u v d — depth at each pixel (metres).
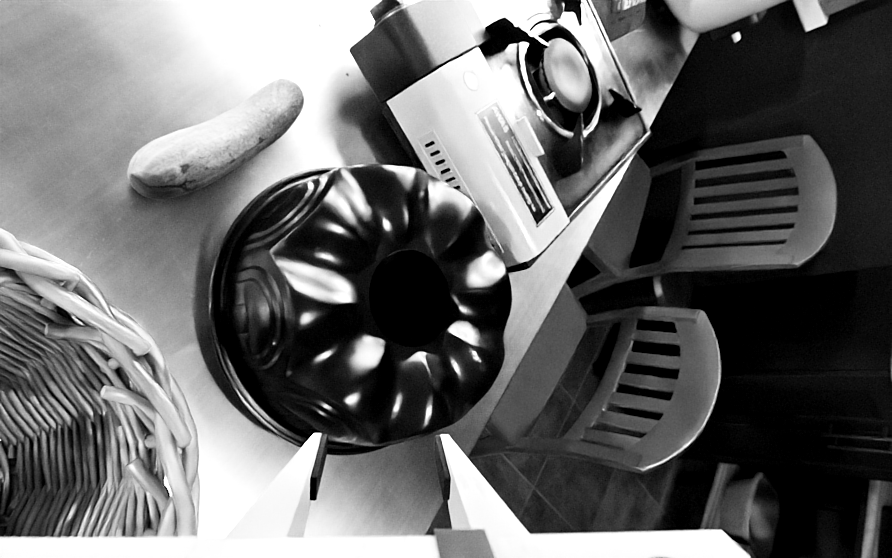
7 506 0.347
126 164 0.422
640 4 0.864
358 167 0.431
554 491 1.847
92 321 0.250
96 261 0.401
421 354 0.442
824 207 1.290
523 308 0.684
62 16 0.406
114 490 0.291
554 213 0.589
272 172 0.497
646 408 1.102
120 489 0.286
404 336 0.456
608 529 2.004
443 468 0.173
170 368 0.423
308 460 0.168
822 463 1.729
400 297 0.499
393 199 0.435
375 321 0.421
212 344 0.445
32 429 0.329
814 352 1.529
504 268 0.506
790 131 1.460
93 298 0.257
